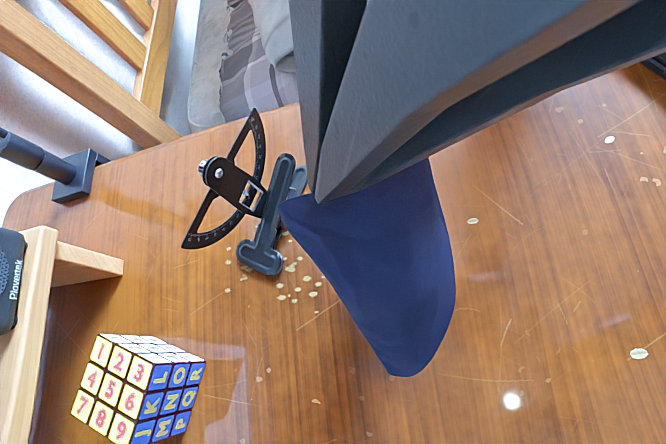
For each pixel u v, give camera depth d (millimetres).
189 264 288
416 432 207
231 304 267
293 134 299
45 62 442
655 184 210
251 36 711
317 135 53
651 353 184
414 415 210
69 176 344
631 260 201
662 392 177
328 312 245
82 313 306
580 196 222
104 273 291
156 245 304
